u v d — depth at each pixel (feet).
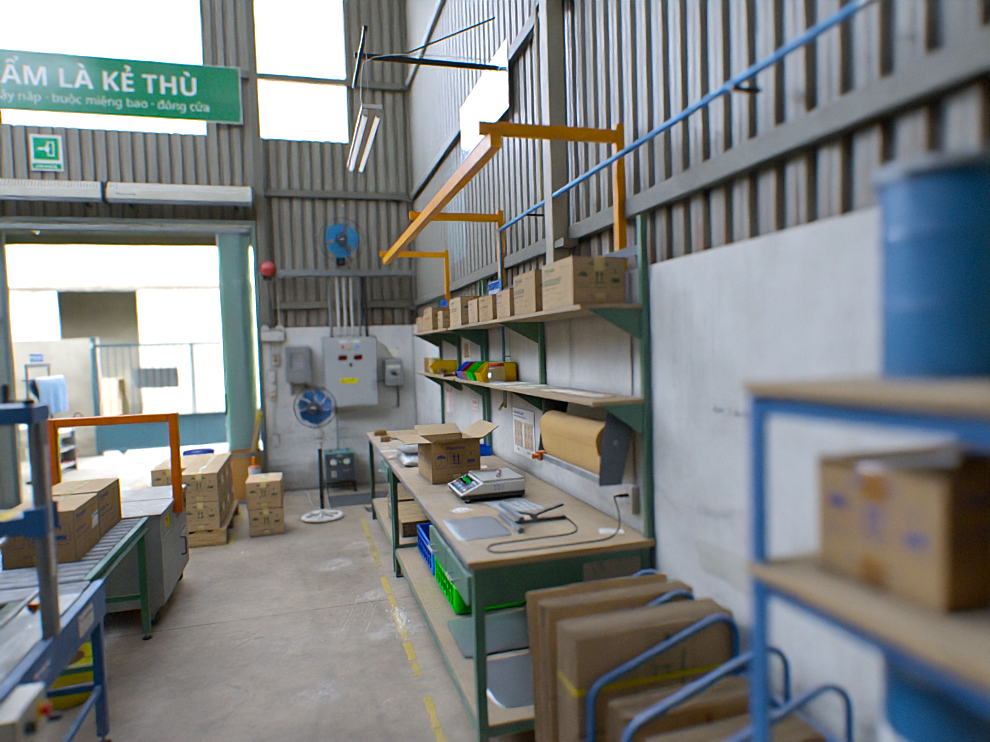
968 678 2.640
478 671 8.191
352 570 16.321
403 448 15.226
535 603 7.718
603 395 9.133
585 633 6.546
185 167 24.879
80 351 36.591
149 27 24.283
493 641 10.535
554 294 9.268
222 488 19.790
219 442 38.567
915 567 3.206
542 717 7.448
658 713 5.789
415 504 18.547
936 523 3.087
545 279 9.549
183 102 24.523
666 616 6.864
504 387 12.162
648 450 8.723
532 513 9.776
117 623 13.528
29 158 23.454
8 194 22.317
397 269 27.161
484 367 14.304
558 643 6.848
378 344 26.738
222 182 25.260
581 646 6.454
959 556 3.086
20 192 22.412
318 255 26.268
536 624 7.699
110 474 31.047
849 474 3.571
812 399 3.468
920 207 3.368
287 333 25.739
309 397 21.055
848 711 5.458
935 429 2.797
